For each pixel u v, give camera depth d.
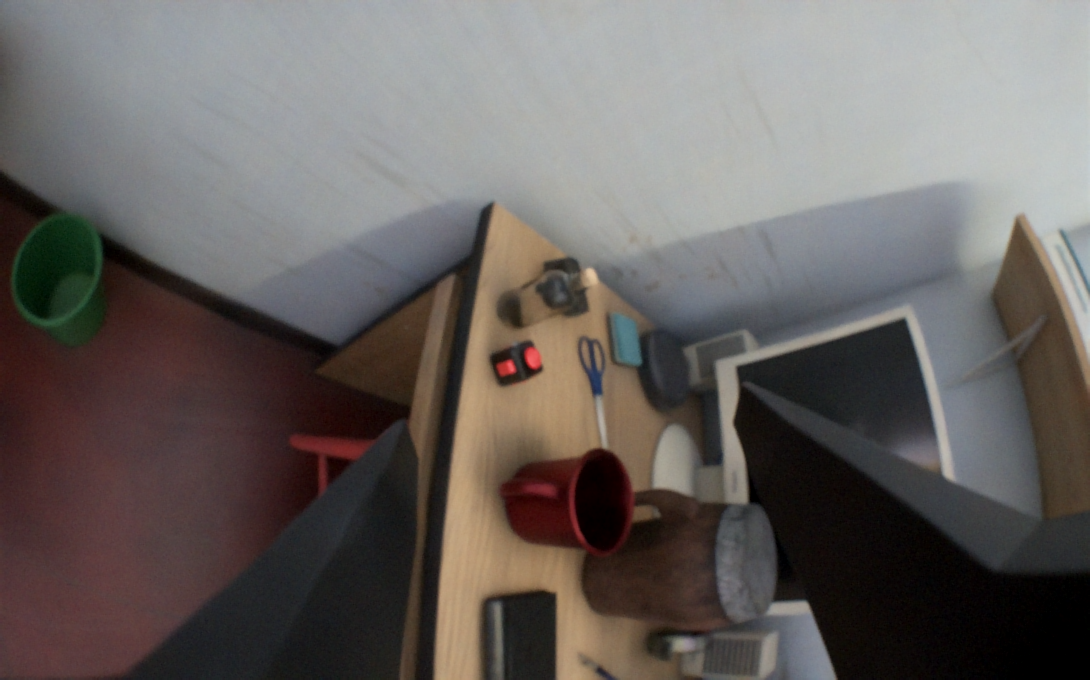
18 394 0.291
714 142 0.370
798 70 0.274
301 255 0.571
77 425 0.412
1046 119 0.169
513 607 0.287
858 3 0.193
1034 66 0.129
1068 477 0.187
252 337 0.796
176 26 0.197
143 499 0.499
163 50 0.215
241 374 0.756
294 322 0.783
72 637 0.216
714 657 0.440
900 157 0.325
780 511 0.061
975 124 0.241
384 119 0.360
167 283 0.617
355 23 0.258
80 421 0.420
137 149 0.322
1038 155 0.218
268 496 0.729
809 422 0.056
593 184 0.441
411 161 0.415
